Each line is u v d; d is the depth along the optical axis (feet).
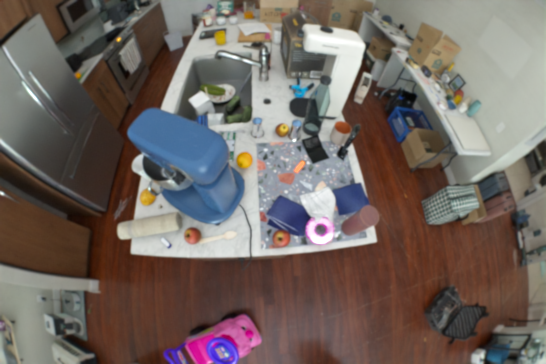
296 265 4.841
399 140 6.650
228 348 2.855
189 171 1.335
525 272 4.043
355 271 4.783
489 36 2.633
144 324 3.837
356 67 2.090
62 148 3.083
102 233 4.799
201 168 1.306
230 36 4.190
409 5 5.724
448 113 4.334
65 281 2.834
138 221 1.993
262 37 4.040
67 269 3.179
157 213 2.258
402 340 3.818
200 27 4.539
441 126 6.208
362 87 6.859
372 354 3.715
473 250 4.900
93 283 3.859
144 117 1.463
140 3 6.751
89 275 4.159
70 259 3.393
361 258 4.935
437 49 4.408
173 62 8.506
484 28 2.670
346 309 4.341
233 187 2.090
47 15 1.744
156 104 7.113
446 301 3.888
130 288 4.228
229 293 4.462
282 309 4.345
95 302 3.826
